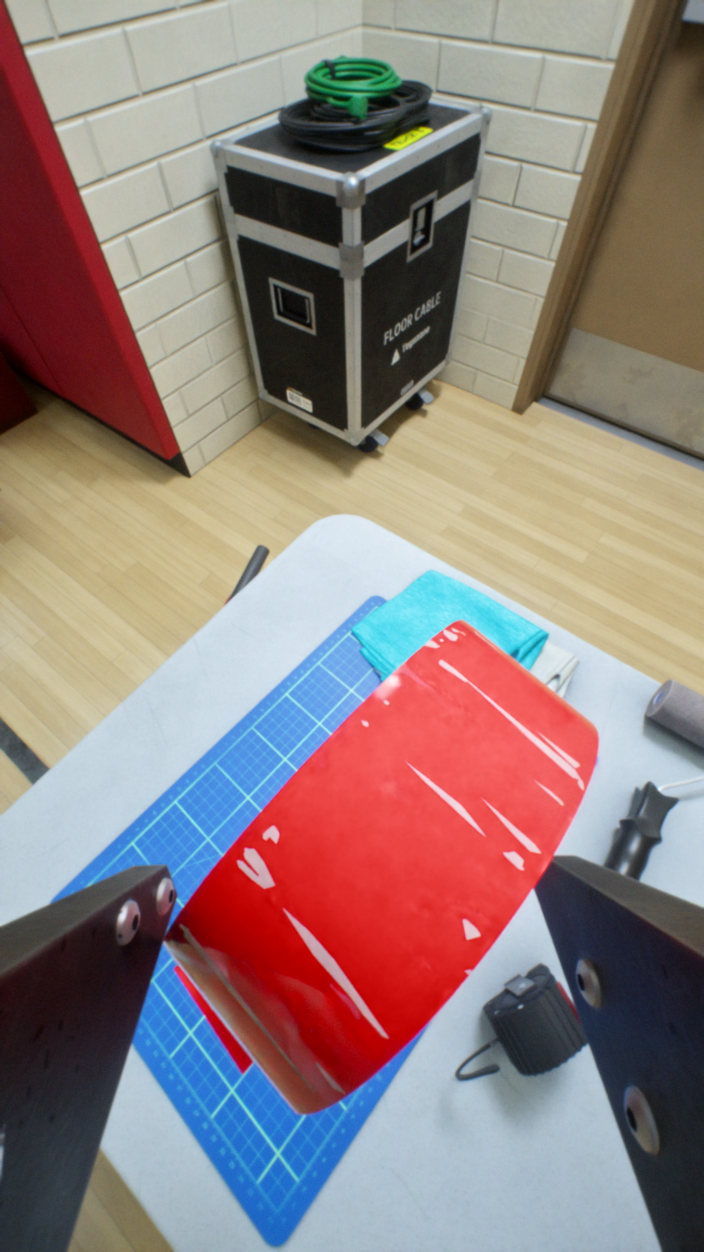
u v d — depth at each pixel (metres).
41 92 0.920
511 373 1.801
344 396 1.477
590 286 1.581
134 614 1.454
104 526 1.637
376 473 1.742
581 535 1.577
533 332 1.650
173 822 0.454
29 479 1.761
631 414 1.778
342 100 1.103
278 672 0.534
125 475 1.762
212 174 1.251
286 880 0.071
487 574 1.504
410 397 1.863
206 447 1.732
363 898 0.068
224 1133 0.346
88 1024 0.063
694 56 1.131
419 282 1.405
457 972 0.064
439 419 1.889
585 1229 0.320
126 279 1.220
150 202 1.171
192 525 1.631
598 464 1.744
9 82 0.881
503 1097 0.354
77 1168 0.060
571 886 0.078
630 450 1.779
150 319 1.324
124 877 0.083
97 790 0.472
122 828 0.454
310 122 1.082
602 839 0.442
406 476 1.731
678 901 0.064
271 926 0.071
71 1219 0.058
